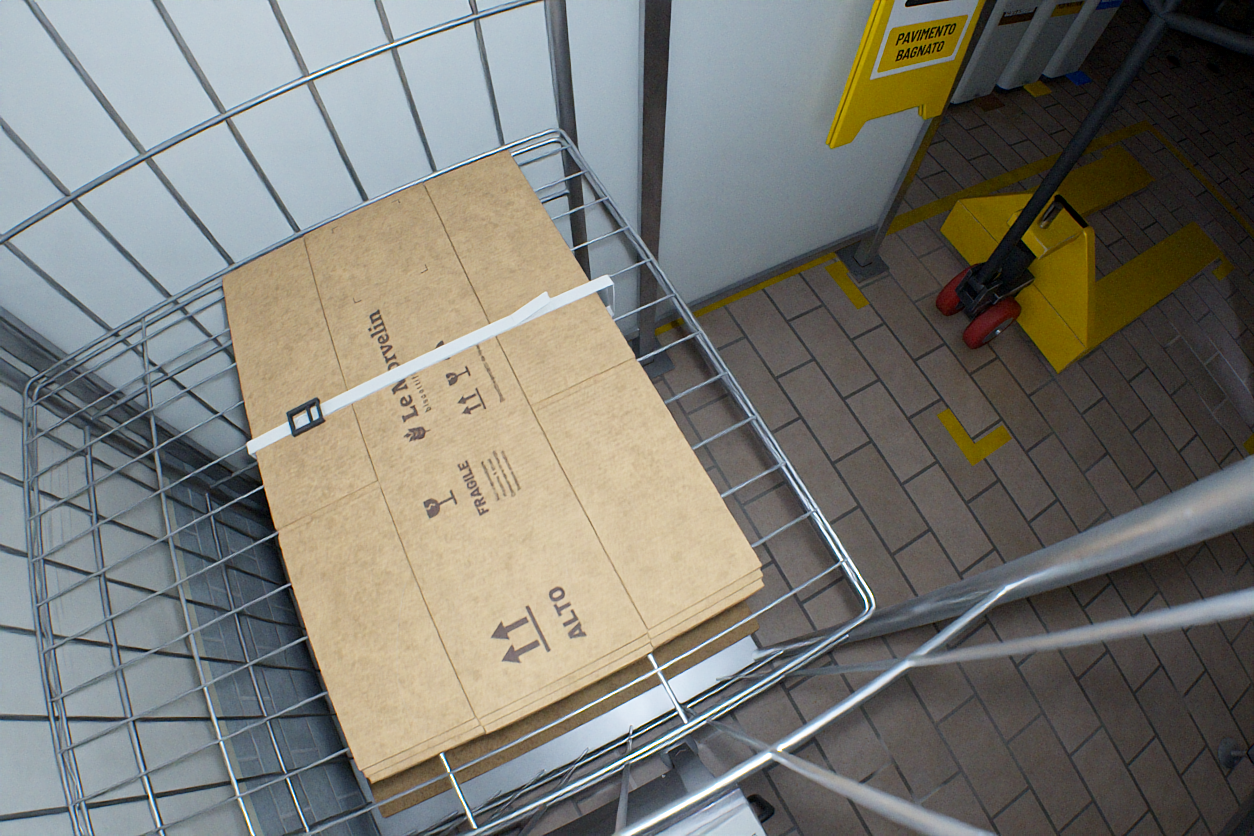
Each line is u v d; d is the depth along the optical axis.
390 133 0.675
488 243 0.567
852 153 1.196
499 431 0.489
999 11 1.612
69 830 0.416
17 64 0.371
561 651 0.421
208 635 0.830
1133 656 1.236
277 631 1.061
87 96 0.435
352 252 0.563
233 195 0.622
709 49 0.799
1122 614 1.280
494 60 0.662
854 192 1.337
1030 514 1.390
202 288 0.699
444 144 0.731
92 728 0.516
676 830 0.517
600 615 0.432
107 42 0.409
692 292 1.377
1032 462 1.447
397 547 0.448
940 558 1.346
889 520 1.383
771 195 1.195
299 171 0.648
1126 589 1.306
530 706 0.419
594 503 0.467
